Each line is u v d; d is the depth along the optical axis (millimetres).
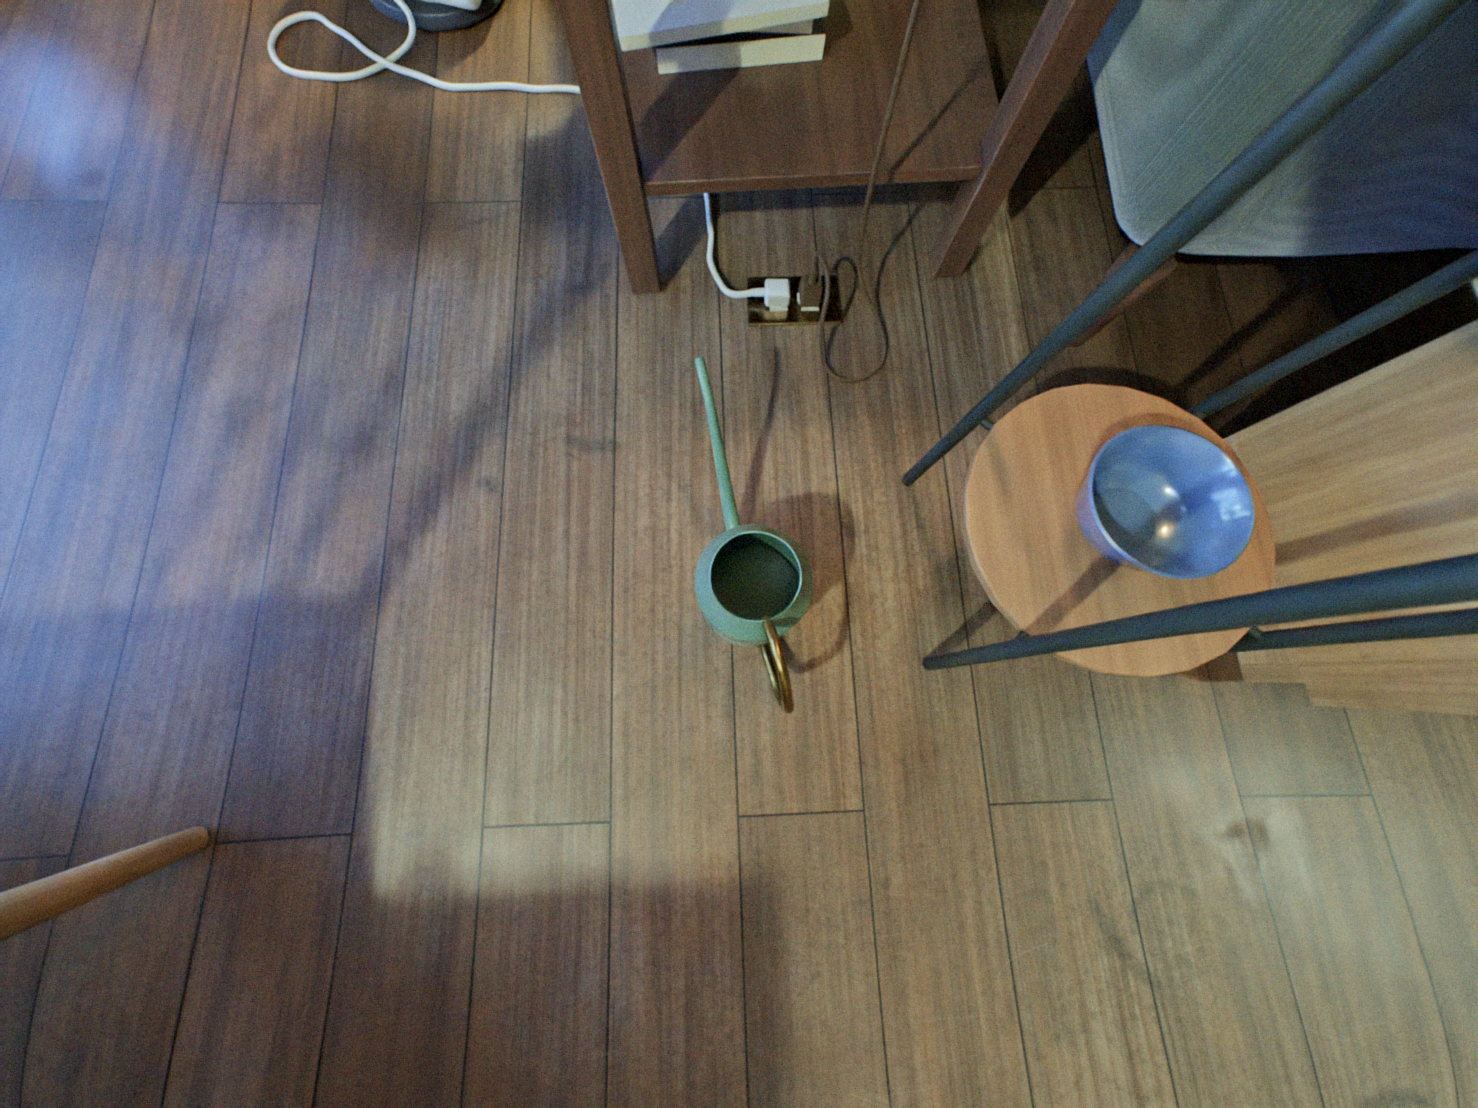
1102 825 565
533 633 604
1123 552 385
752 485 645
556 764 573
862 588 619
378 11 805
